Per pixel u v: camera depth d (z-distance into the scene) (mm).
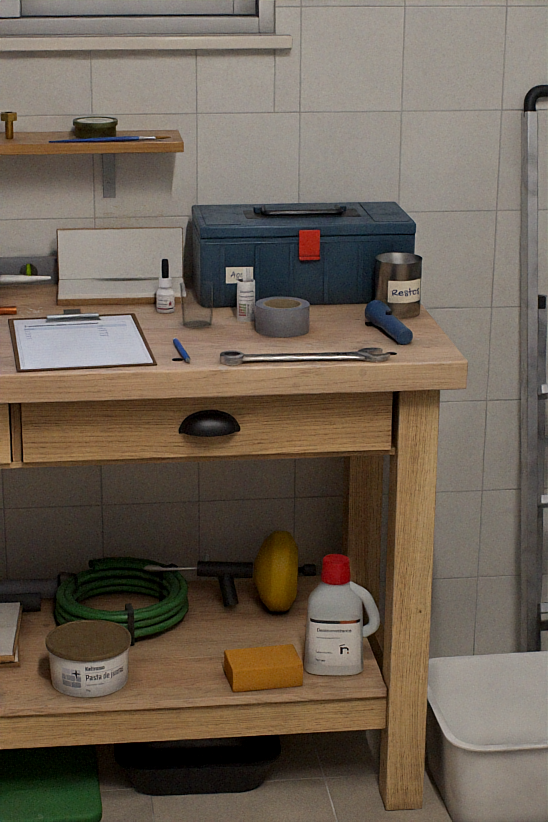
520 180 3351
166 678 3076
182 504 3486
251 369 2755
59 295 3108
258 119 3249
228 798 3148
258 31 3200
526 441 3346
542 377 3390
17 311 3073
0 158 3214
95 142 3091
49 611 3341
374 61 3240
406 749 3072
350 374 2778
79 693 3000
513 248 3395
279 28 3199
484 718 3291
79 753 3245
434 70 3260
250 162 3274
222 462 3467
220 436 2845
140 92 3206
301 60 3223
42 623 3289
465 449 3523
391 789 3095
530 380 3325
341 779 3215
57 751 3252
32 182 3236
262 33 3203
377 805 3128
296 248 3086
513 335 3455
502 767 2967
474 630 3664
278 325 2915
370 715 3066
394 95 3266
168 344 2877
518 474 3556
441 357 2815
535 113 3262
